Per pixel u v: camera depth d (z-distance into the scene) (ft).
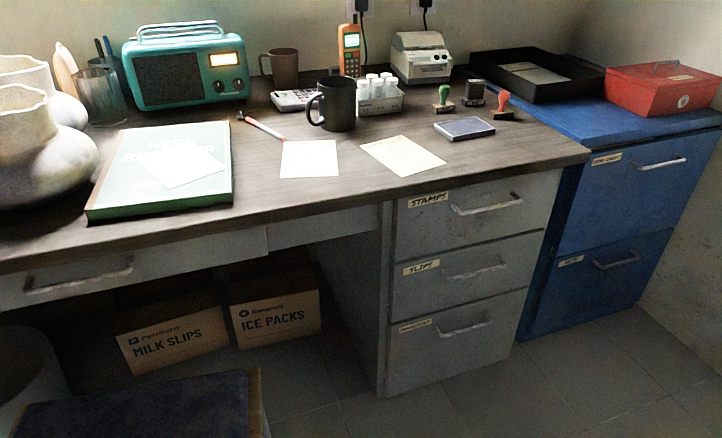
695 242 4.389
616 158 3.525
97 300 4.947
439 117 3.429
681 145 3.725
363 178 2.654
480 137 3.140
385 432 3.888
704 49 3.979
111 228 2.223
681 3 4.092
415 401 4.134
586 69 4.287
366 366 4.078
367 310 3.656
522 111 3.547
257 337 4.543
